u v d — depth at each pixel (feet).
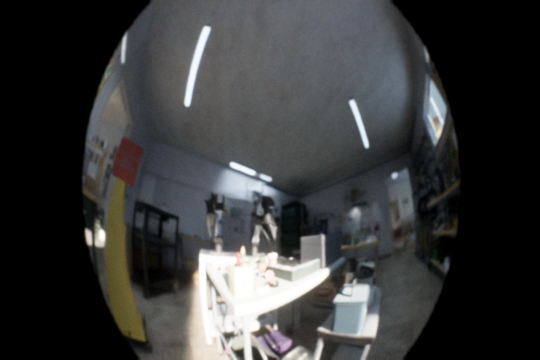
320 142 8.429
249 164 11.226
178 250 6.851
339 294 1.344
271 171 12.390
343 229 11.813
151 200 6.053
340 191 12.997
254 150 9.459
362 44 2.325
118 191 0.958
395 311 1.306
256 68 4.247
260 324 2.859
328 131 7.391
